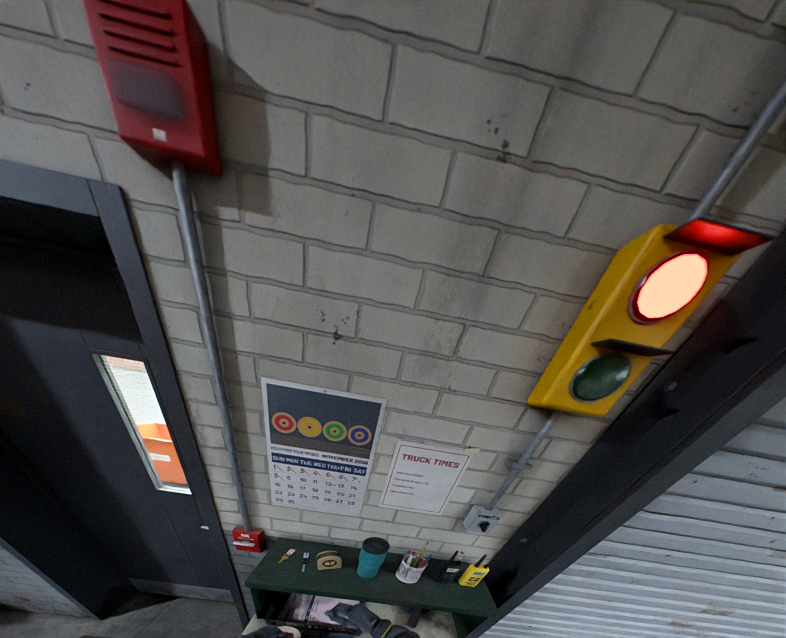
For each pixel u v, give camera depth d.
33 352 0.766
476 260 0.433
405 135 0.353
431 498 0.791
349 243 0.427
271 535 0.949
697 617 1.063
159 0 0.281
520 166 0.366
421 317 0.489
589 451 0.653
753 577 0.883
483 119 0.342
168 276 0.466
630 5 0.289
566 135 0.347
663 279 0.378
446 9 0.295
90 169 0.387
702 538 0.771
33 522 1.118
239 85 0.334
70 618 1.545
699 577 0.879
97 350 0.752
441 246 0.424
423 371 0.552
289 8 0.299
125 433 0.937
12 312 0.700
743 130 0.338
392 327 0.502
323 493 0.797
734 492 0.638
